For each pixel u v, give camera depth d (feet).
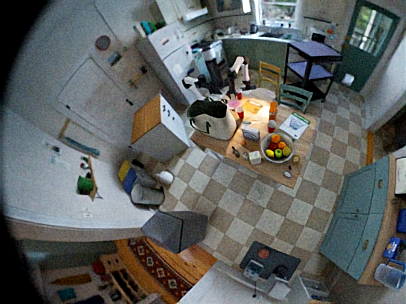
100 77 2.975
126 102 5.072
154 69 5.321
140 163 6.637
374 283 1.040
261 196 5.202
